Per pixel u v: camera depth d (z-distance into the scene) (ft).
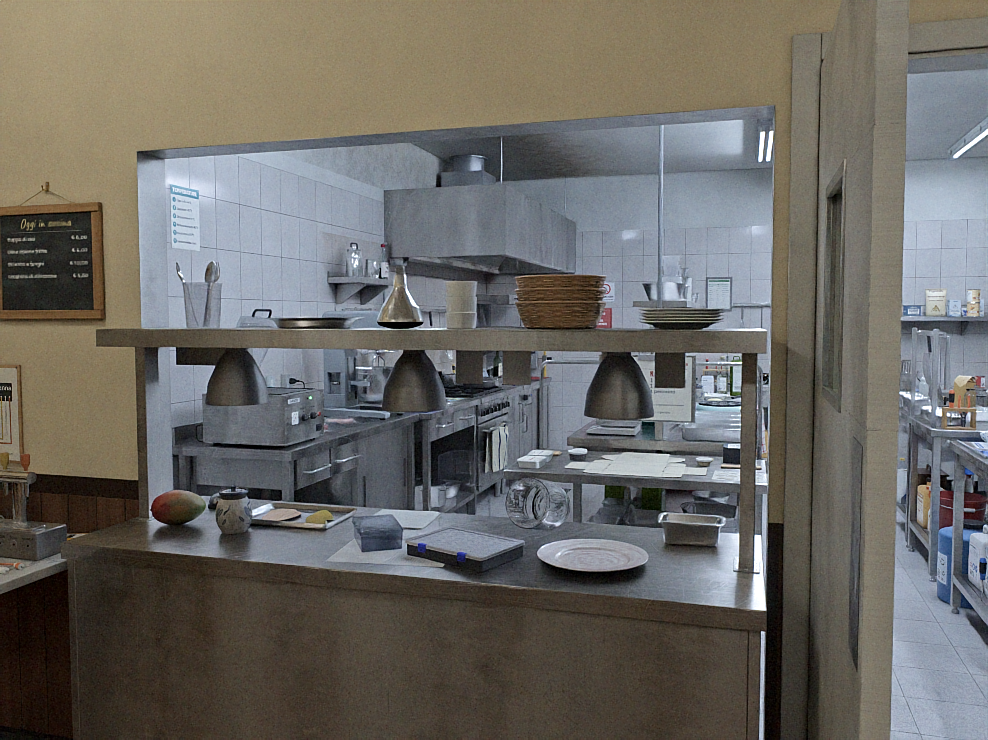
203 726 6.865
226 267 13.944
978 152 22.824
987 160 23.378
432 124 7.132
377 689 6.374
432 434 17.090
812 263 6.255
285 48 7.501
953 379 23.935
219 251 13.753
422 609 6.226
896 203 3.521
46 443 8.549
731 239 25.512
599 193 26.616
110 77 8.070
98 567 7.091
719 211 25.569
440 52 7.075
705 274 25.796
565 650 5.917
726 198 25.487
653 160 23.904
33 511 8.651
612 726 5.847
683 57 6.496
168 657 6.930
